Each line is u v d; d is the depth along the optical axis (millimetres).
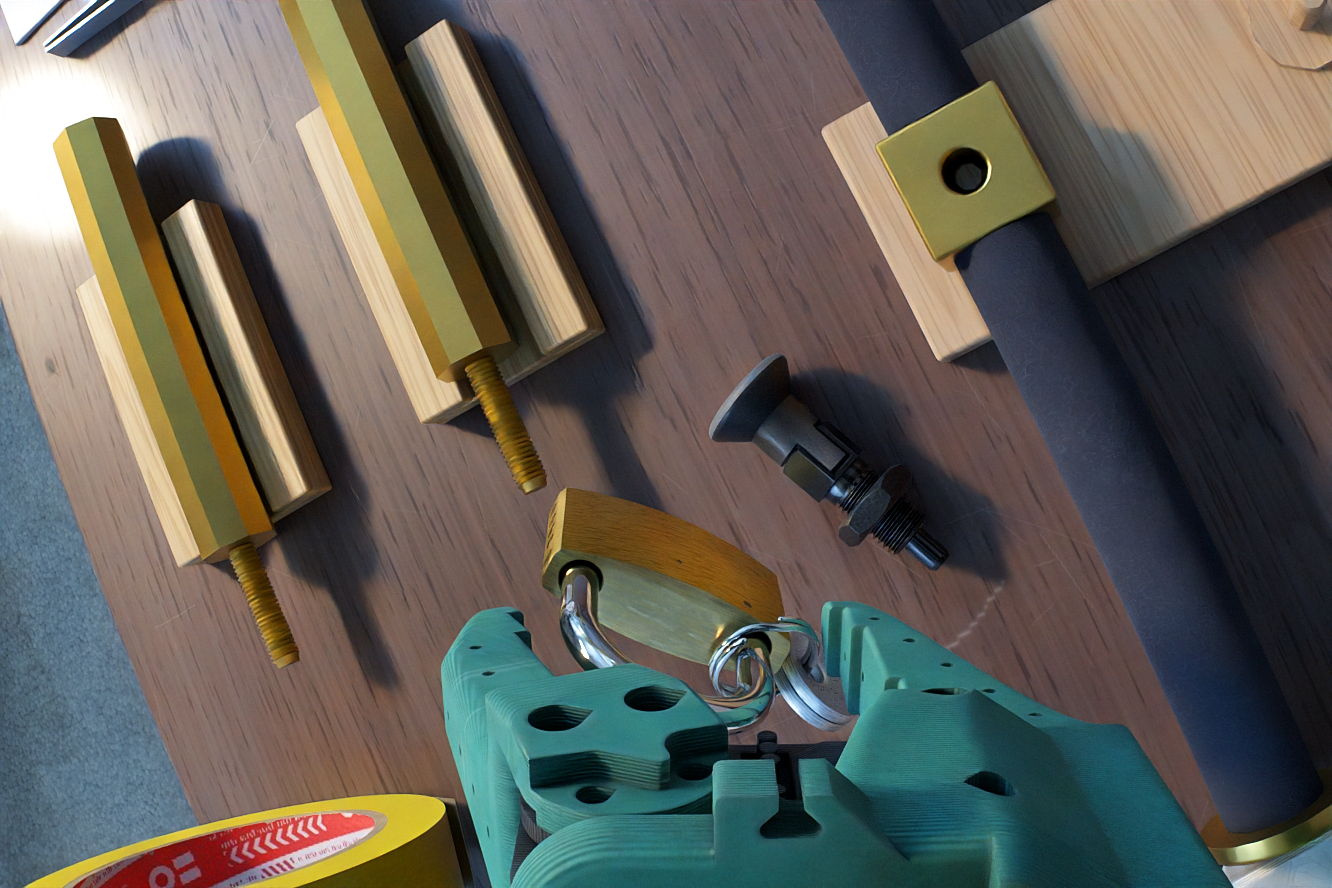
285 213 347
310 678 349
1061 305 251
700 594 197
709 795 115
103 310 355
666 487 313
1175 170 264
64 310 375
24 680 1461
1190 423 274
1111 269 269
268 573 352
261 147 350
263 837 331
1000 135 253
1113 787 123
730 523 308
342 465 343
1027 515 286
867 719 123
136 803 1408
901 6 259
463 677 166
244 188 352
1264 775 239
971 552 290
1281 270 267
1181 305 274
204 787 363
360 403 341
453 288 302
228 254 348
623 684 131
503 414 305
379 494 339
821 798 101
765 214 304
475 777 150
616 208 316
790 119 301
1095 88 269
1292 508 267
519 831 120
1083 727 135
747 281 306
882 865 103
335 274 342
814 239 300
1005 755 118
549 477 323
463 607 332
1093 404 249
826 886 104
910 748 116
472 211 322
